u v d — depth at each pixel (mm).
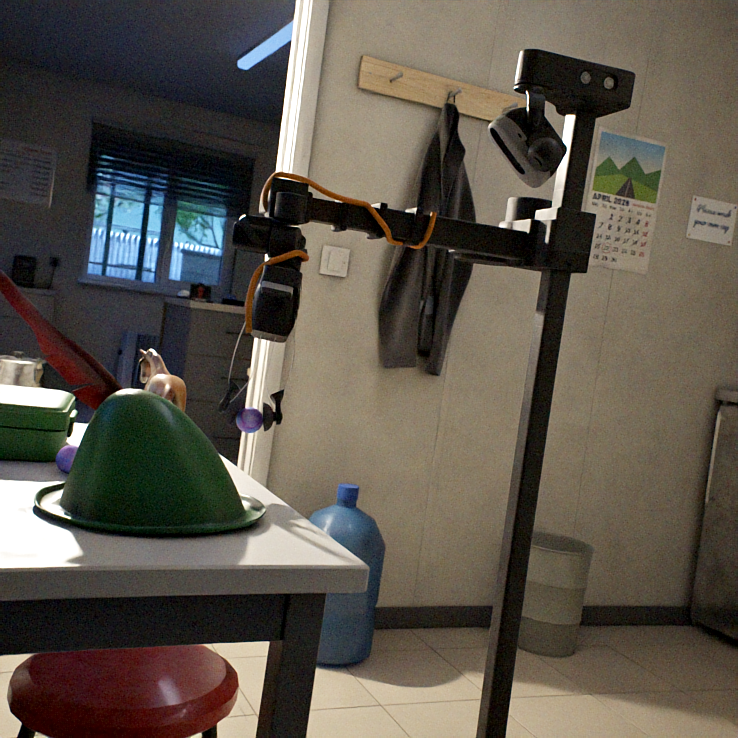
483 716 1503
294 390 2679
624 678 2773
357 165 2691
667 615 3368
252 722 2147
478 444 2967
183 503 936
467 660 2719
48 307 6635
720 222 3291
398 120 2731
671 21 3109
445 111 2717
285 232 1262
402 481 2862
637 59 3069
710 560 3312
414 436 2864
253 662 2491
